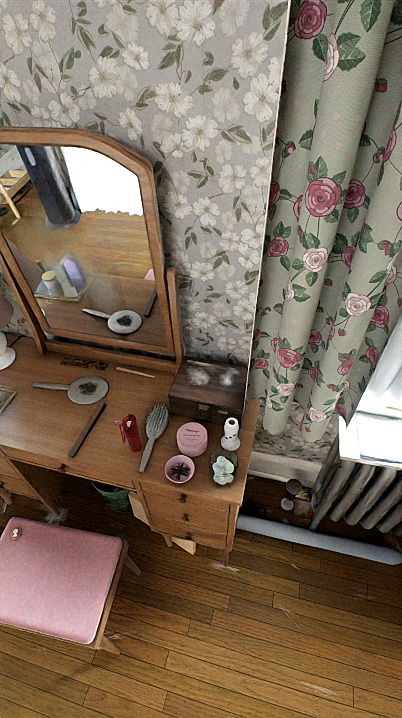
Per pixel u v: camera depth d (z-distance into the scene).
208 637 1.338
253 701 1.210
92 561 1.124
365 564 1.494
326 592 1.429
